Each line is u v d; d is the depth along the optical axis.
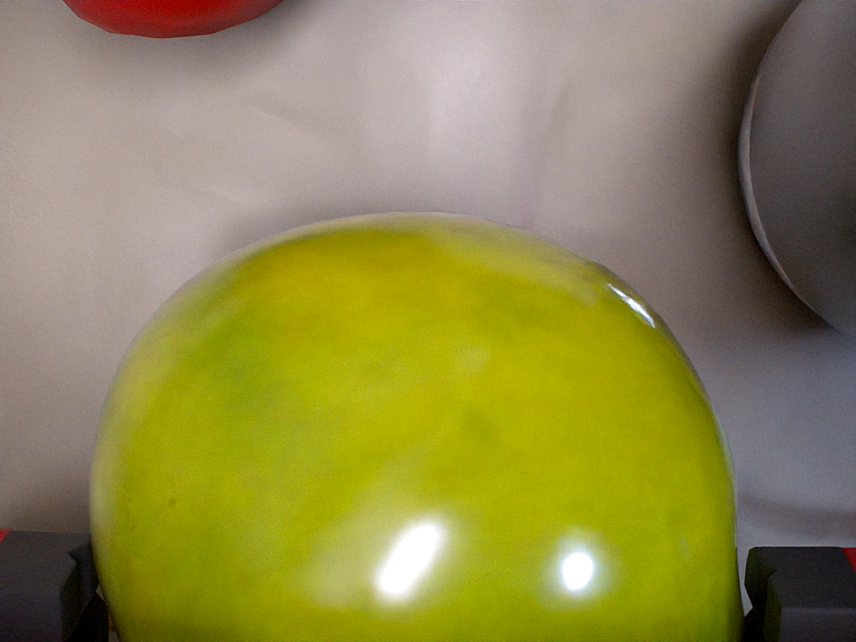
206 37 0.199
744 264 0.207
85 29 0.198
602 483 0.133
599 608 0.131
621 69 0.204
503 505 0.129
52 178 0.198
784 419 0.208
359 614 0.126
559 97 0.203
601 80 0.203
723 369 0.207
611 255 0.205
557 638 0.129
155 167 0.199
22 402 0.200
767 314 0.207
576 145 0.204
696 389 0.148
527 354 0.136
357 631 0.126
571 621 0.130
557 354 0.137
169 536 0.132
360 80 0.201
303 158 0.201
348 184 0.202
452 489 0.128
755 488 0.209
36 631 0.141
